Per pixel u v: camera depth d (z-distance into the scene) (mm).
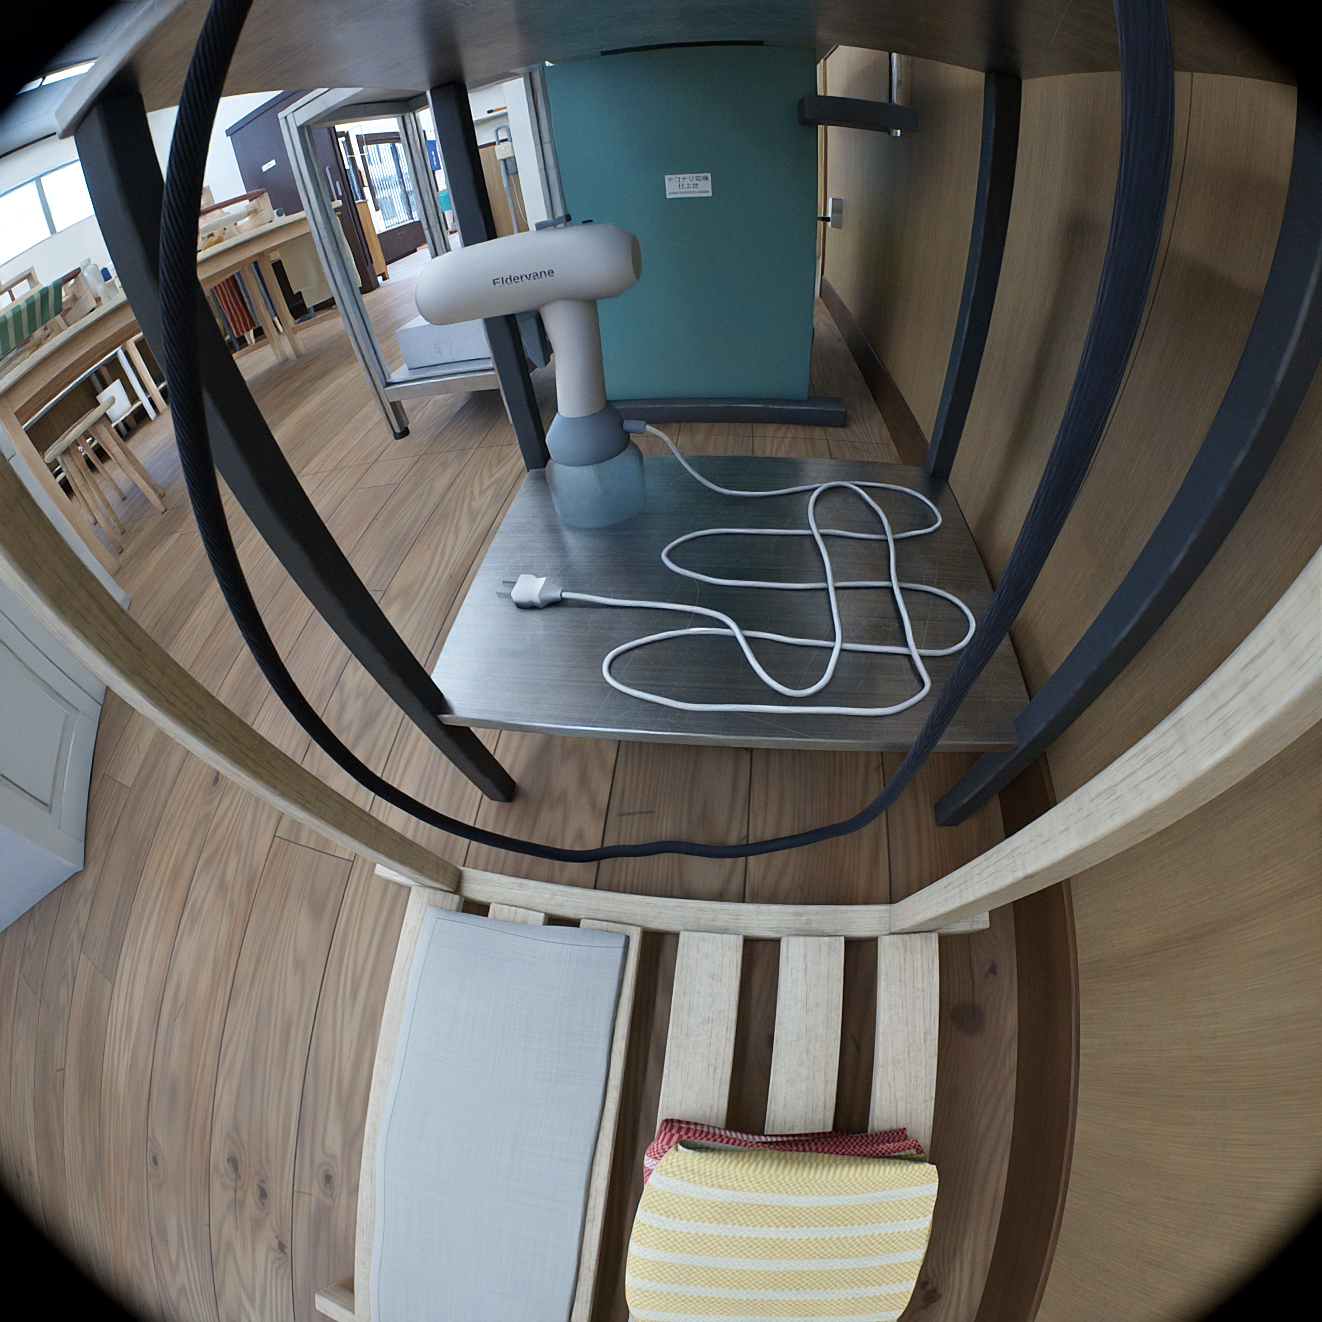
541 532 476
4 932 301
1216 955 142
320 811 250
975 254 300
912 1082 270
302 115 392
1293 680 62
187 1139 220
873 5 105
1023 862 189
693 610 393
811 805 474
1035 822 186
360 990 376
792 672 360
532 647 391
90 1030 265
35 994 258
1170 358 192
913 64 365
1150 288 186
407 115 618
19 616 423
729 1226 184
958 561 415
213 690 622
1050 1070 244
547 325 335
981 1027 321
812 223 605
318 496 929
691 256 680
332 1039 341
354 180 4004
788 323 759
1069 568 356
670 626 393
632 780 505
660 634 383
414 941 365
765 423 905
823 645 367
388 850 314
